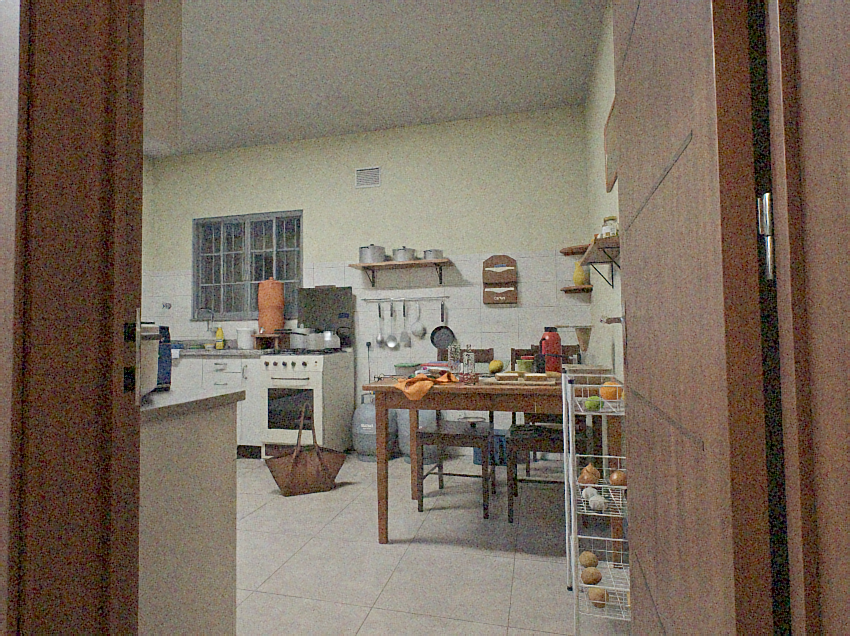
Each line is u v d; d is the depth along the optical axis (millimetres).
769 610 484
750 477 493
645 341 943
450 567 1981
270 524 2455
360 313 4057
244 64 3057
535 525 2398
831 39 381
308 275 4193
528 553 2097
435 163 3938
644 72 888
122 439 628
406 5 2527
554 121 3708
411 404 2196
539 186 3719
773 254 485
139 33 685
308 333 3823
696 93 579
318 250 4179
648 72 853
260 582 1881
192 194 4533
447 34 2777
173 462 997
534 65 3113
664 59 733
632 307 1089
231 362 3739
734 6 512
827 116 389
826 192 392
